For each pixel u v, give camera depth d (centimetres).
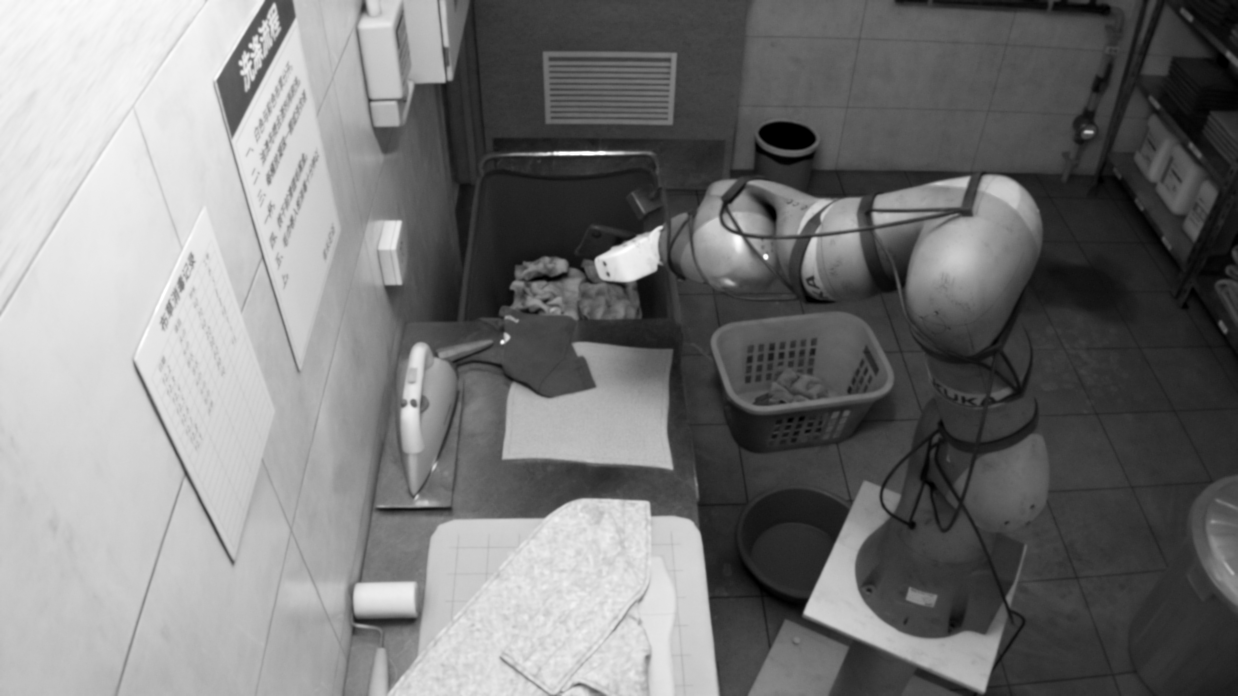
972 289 99.2
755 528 254.0
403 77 159.8
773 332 283.2
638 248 146.6
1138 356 308.2
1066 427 285.1
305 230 122.1
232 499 94.2
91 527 65.6
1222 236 320.5
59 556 60.8
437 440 164.6
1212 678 201.2
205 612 86.4
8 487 55.0
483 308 245.1
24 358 57.4
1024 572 247.3
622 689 129.9
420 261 213.5
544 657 136.6
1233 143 300.2
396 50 153.7
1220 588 185.3
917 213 111.0
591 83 340.4
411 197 202.5
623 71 336.5
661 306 229.0
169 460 80.0
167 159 79.9
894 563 152.0
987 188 105.1
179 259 82.3
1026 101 363.5
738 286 132.8
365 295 158.4
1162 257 348.5
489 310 262.6
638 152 249.4
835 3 334.3
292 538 115.0
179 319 82.0
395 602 141.1
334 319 138.0
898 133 374.1
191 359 84.6
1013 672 225.9
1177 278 327.8
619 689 129.9
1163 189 350.3
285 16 111.9
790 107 365.1
